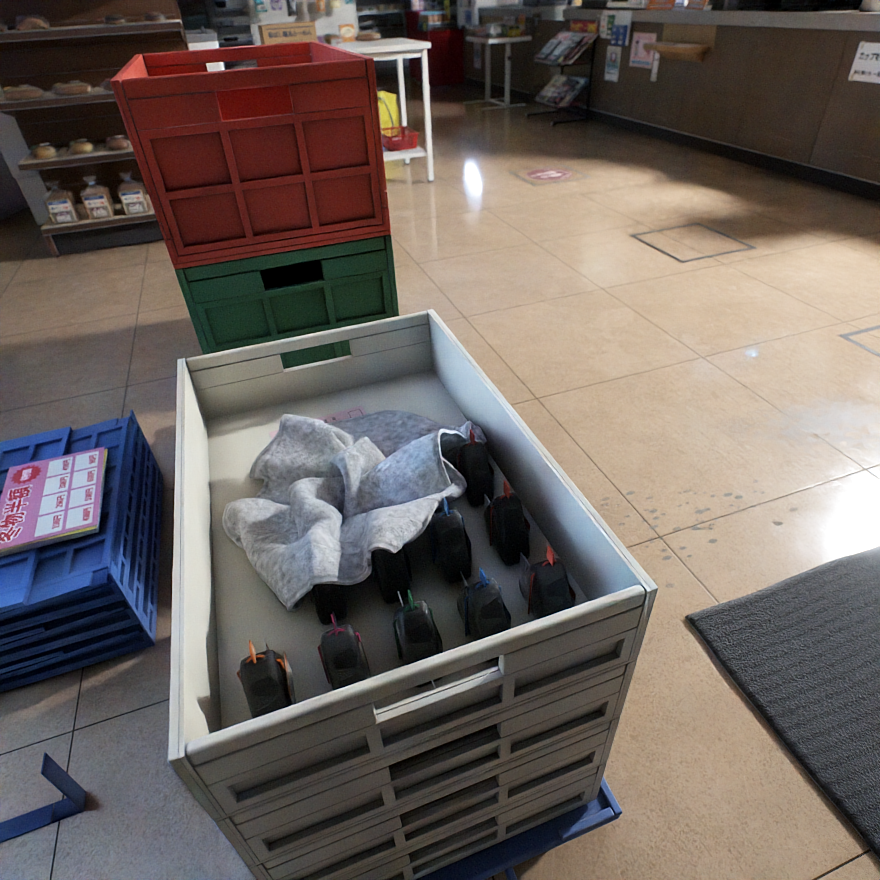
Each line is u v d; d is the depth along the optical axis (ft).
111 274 8.908
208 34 9.822
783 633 3.547
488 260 8.641
